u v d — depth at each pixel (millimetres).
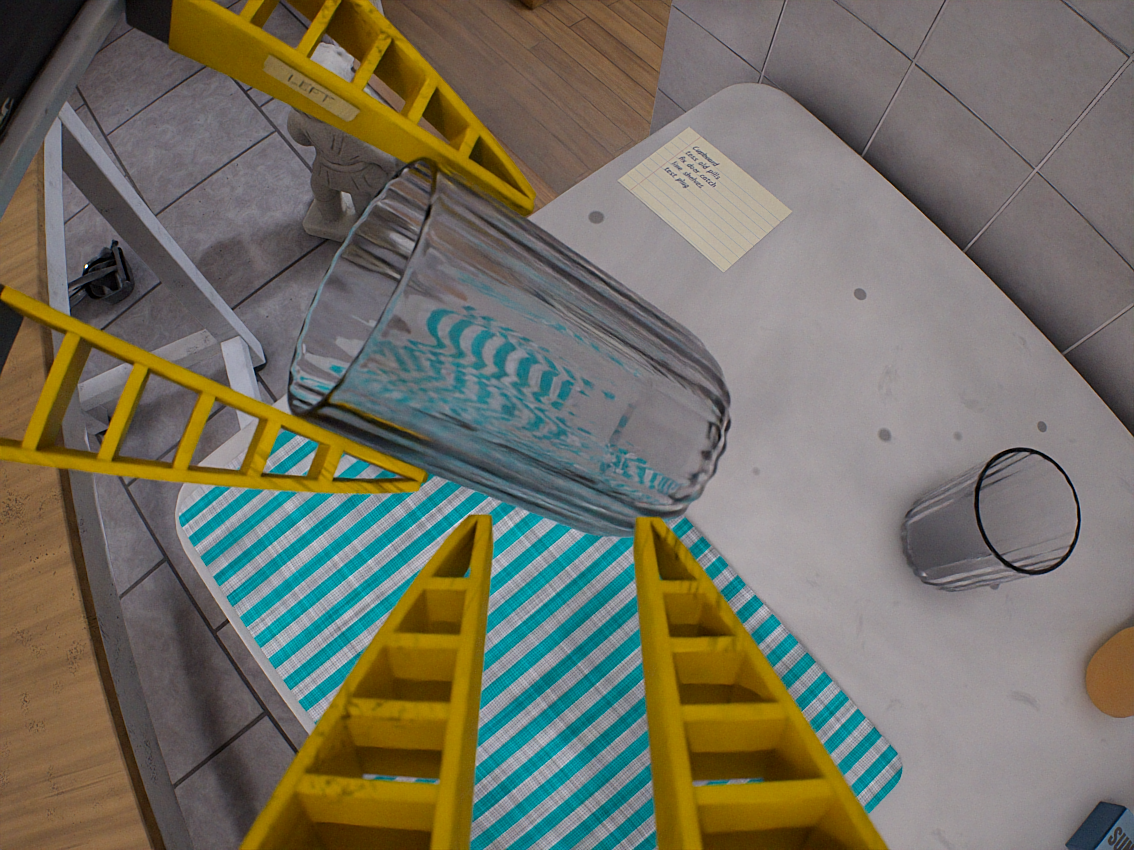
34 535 434
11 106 112
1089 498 441
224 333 1090
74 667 408
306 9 157
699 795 92
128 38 1511
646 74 1475
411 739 106
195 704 1061
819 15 483
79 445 496
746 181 508
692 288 480
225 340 1108
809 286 483
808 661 405
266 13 149
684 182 506
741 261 487
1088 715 396
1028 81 383
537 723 391
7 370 471
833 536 430
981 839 372
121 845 374
